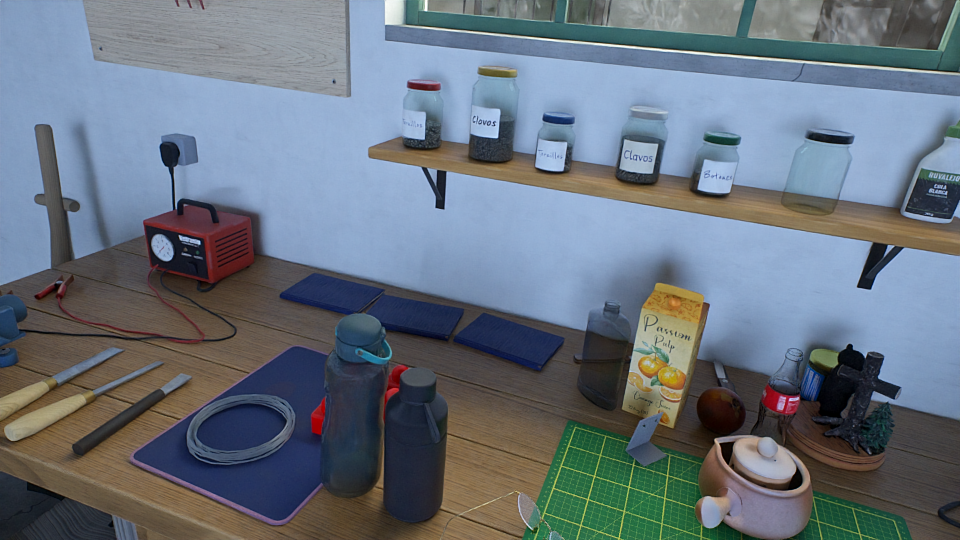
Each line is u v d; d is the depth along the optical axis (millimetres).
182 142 1455
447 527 785
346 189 1389
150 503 788
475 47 1168
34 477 862
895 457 990
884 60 1029
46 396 970
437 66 1208
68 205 1690
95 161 1635
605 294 1257
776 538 784
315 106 1339
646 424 922
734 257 1140
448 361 1147
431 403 737
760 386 1151
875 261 1056
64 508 1466
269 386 1028
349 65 1269
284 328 1214
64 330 1150
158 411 956
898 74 955
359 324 727
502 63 1161
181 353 1112
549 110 1161
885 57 1027
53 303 1240
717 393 986
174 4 1350
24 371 1026
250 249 1446
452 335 1238
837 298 1103
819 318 1126
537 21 1197
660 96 1084
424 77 1226
